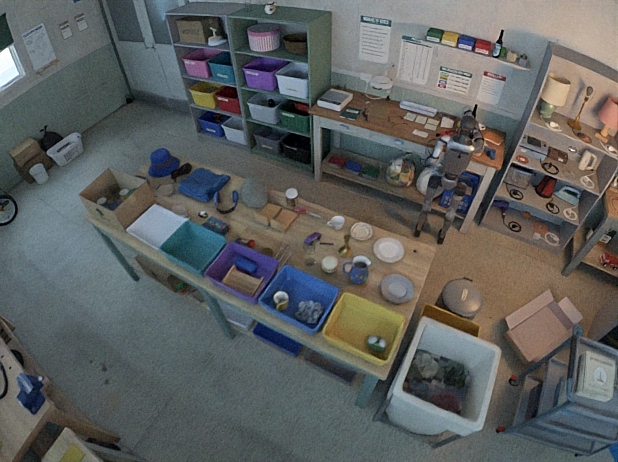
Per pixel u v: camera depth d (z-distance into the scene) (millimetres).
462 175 3435
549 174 2541
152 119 4853
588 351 1510
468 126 2223
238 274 1943
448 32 2466
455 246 3150
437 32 2451
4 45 3079
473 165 2693
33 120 3951
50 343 2535
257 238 2155
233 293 1859
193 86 3957
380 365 1592
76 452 1259
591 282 2799
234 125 4313
